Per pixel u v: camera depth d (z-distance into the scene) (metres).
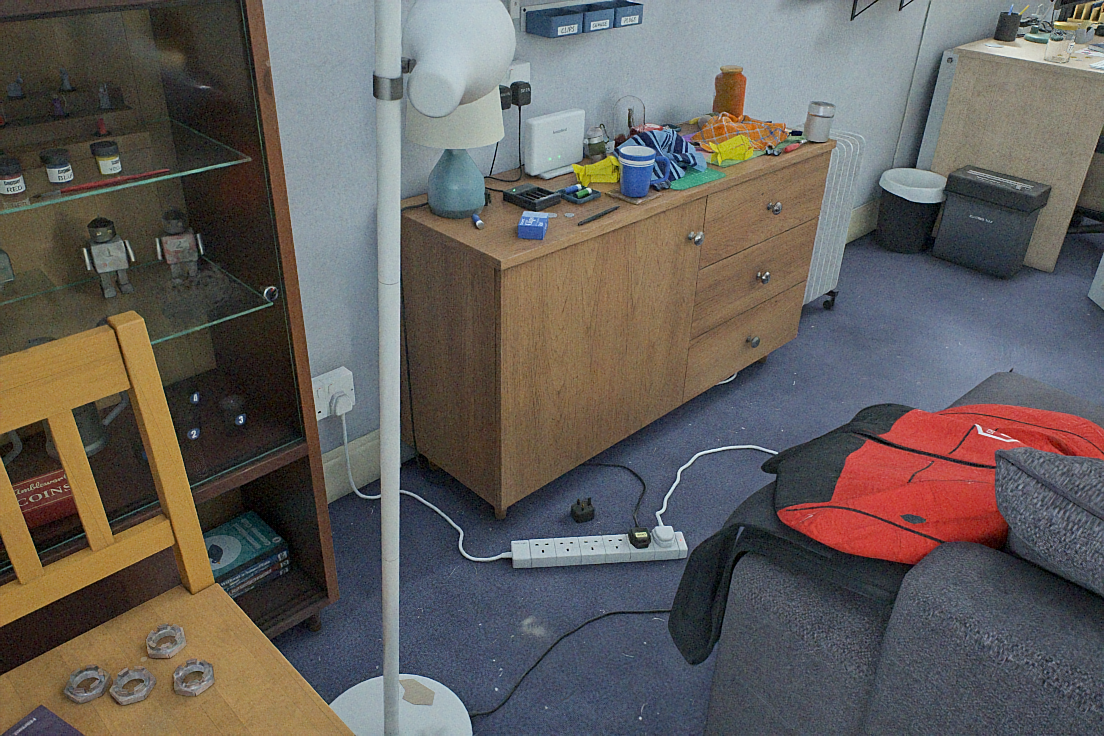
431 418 2.059
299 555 1.774
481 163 2.067
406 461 2.273
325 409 1.971
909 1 3.220
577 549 1.970
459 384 1.921
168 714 1.086
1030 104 3.259
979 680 0.994
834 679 1.164
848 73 3.108
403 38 0.980
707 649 1.394
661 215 1.977
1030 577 1.044
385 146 0.922
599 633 1.802
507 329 1.758
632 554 1.971
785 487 1.298
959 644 0.999
